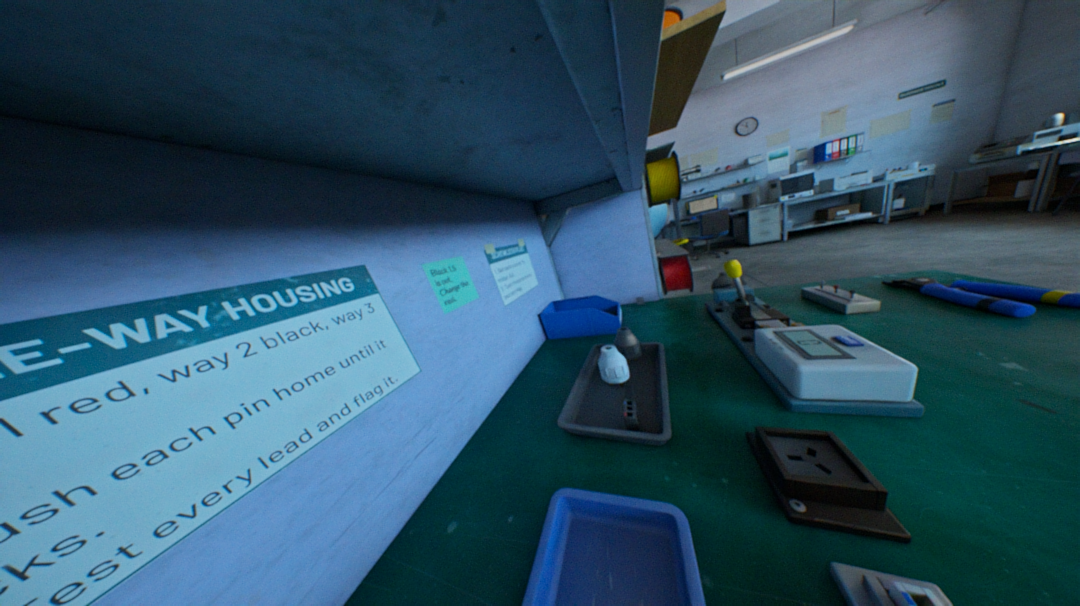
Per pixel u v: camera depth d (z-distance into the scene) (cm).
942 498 16.2
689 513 18.4
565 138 27.0
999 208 322.7
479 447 29.4
